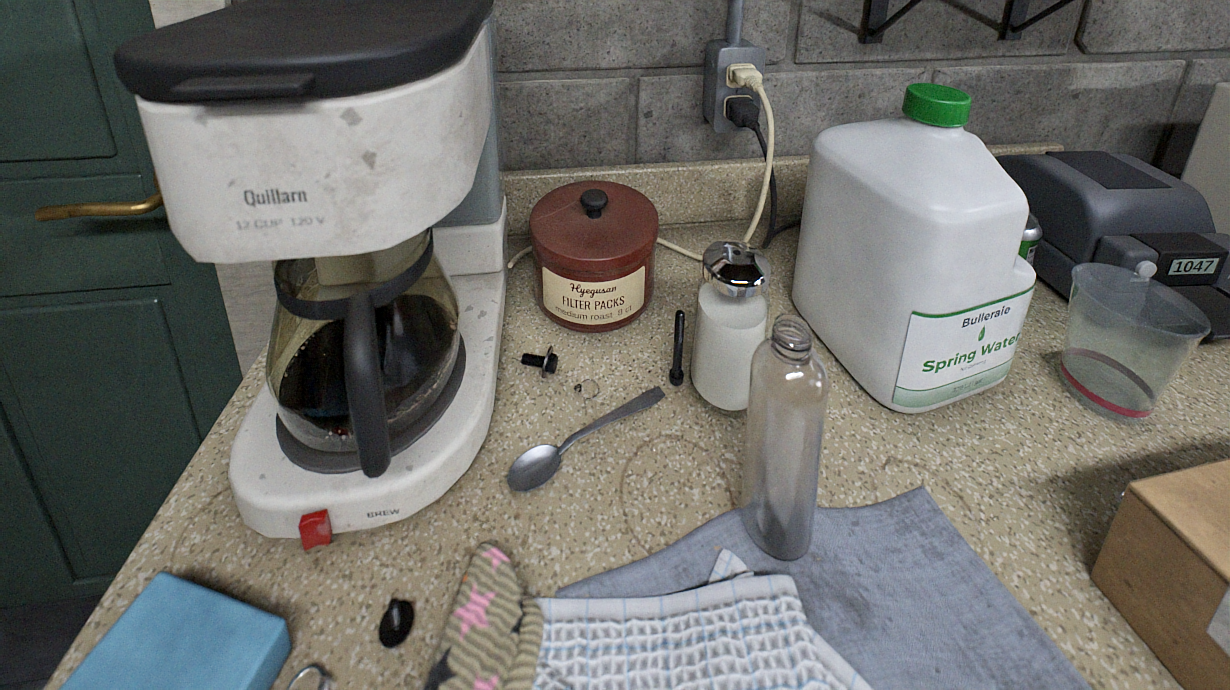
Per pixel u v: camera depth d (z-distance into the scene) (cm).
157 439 72.5
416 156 27.1
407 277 32.9
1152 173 52.6
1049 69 66.8
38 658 80.8
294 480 31.5
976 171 37.4
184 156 23.9
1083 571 30.6
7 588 76.2
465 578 28.9
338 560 30.7
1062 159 55.0
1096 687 26.0
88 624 27.9
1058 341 46.9
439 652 25.8
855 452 37.2
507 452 36.9
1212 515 26.4
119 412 70.4
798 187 64.4
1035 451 37.3
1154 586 27.0
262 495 30.8
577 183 56.7
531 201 60.1
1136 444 37.9
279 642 25.9
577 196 54.2
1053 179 52.5
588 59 58.3
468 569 29.3
